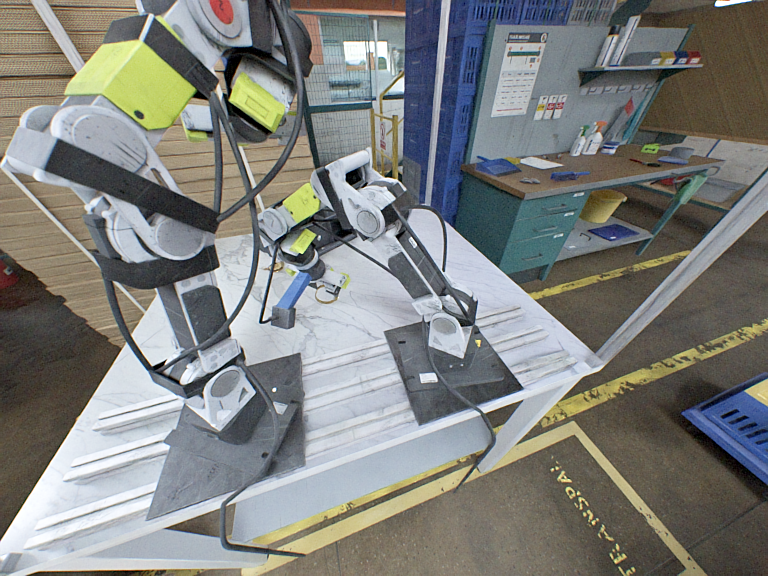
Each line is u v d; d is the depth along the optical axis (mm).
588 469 1094
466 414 440
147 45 177
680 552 897
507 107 1725
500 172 1697
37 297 2130
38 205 793
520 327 582
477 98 1620
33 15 588
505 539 936
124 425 426
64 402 1400
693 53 1770
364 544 936
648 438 1179
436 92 854
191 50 202
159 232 209
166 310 283
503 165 1828
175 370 296
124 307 1101
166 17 184
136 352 277
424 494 1043
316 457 392
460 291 382
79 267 964
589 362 496
